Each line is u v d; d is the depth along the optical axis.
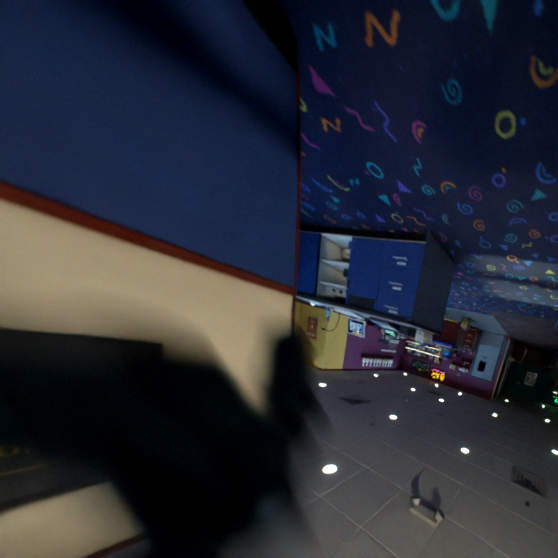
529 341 7.904
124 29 0.656
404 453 3.145
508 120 0.903
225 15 0.769
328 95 1.041
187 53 0.723
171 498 0.050
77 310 0.671
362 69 0.905
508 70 0.777
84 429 0.053
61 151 0.618
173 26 0.704
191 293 0.806
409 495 2.354
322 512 1.915
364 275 2.178
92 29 0.630
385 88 0.933
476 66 0.790
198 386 0.053
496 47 0.741
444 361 9.140
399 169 1.299
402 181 1.385
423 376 9.654
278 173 0.916
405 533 1.906
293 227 0.996
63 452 0.052
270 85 0.860
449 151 1.095
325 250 2.487
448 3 0.699
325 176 1.583
